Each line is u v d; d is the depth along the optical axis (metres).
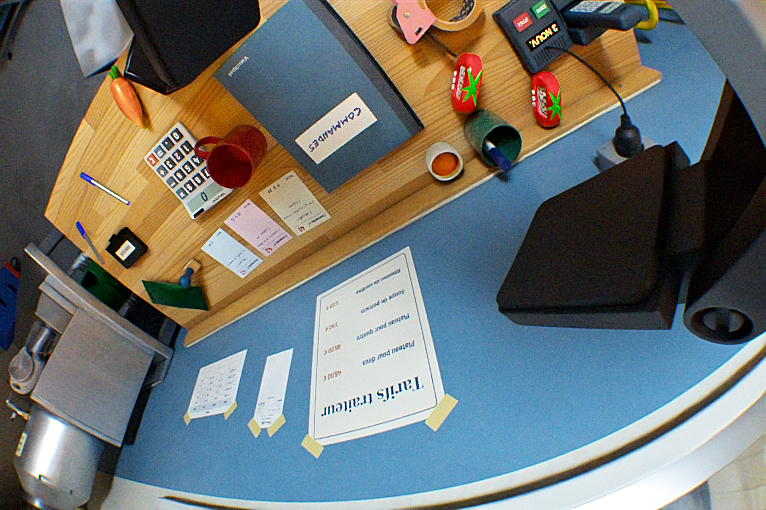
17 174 1.256
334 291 0.585
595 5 0.289
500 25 0.390
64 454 0.468
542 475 0.204
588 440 0.198
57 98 1.034
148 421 0.717
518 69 0.446
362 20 0.405
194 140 0.506
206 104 0.477
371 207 0.627
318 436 0.382
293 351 0.541
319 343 0.513
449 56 0.440
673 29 0.405
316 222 0.646
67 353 0.616
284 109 0.474
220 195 0.560
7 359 2.297
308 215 0.634
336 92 0.460
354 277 0.576
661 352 0.197
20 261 1.749
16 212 1.437
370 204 0.623
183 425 0.594
